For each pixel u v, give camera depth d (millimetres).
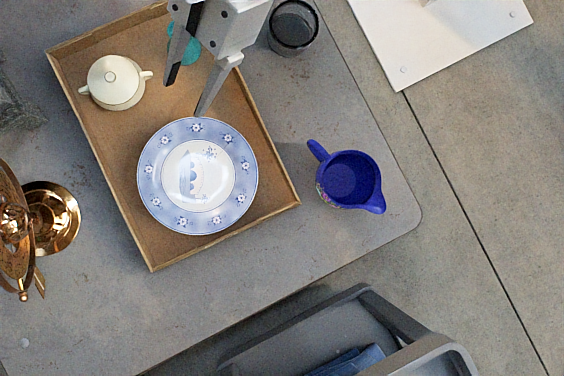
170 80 637
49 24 1101
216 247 1117
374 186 1042
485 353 1915
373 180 1087
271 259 1125
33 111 1058
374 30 1897
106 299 1097
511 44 1948
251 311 1119
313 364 1688
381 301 1493
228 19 516
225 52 545
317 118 1139
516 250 1932
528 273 1934
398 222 1147
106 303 1097
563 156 1954
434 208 1912
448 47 1917
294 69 1138
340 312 1698
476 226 1923
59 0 1103
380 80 1908
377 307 1462
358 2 1895
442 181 1917
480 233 1923
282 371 1680
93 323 1094
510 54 1947
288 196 1127
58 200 1084
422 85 1919
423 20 1912
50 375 1086
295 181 1132
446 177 1922
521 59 1949
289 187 1107
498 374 1917
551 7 1963
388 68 1898
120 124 1103
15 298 1084
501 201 1932
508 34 1935
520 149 1942
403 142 1909
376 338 1705
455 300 1911
